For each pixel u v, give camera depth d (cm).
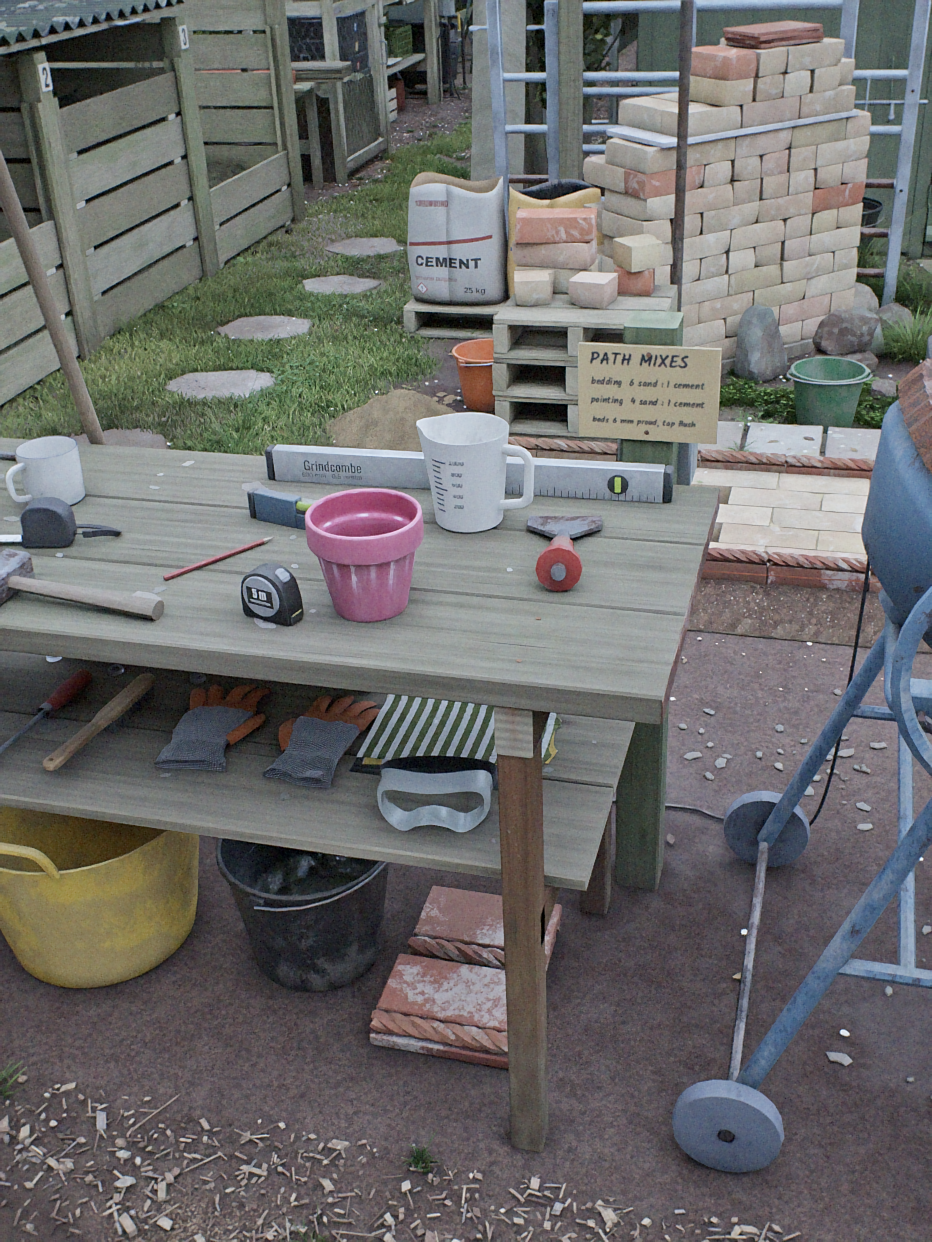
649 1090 199.8
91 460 213.7
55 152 473.5
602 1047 207.2
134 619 168.0
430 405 419.8
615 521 186.5
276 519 190.0
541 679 151.9
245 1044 210.9
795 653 304.5
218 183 644.5
